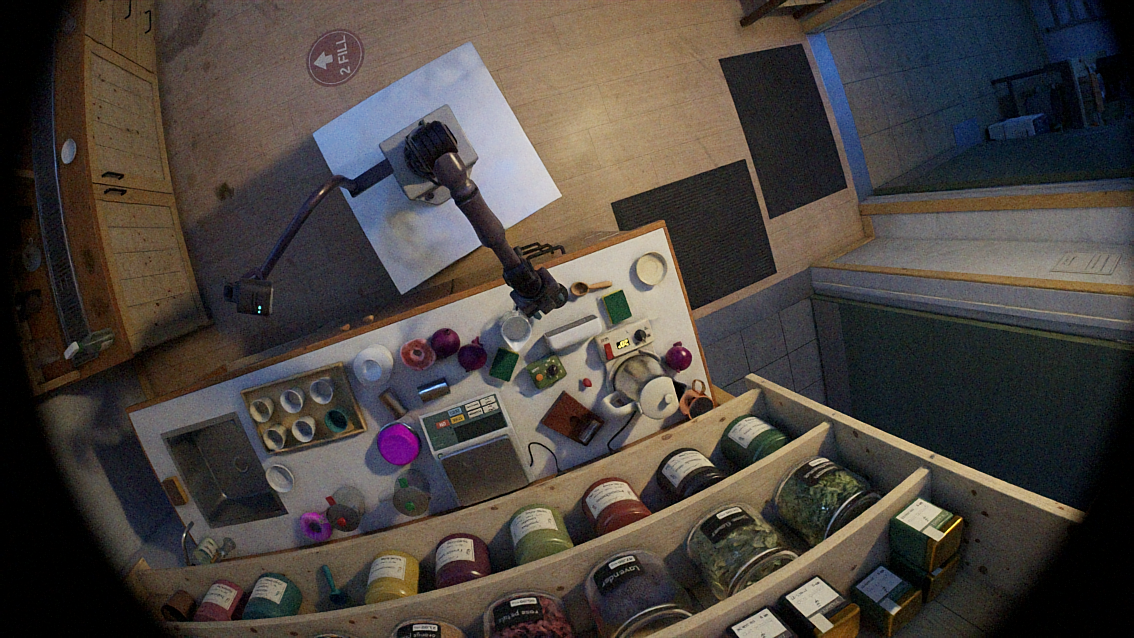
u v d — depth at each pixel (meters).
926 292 1.788
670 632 0.491
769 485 0.800
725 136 2.477
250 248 1.971
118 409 1.484
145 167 1.560
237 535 1.149
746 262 2.508
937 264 1.856
